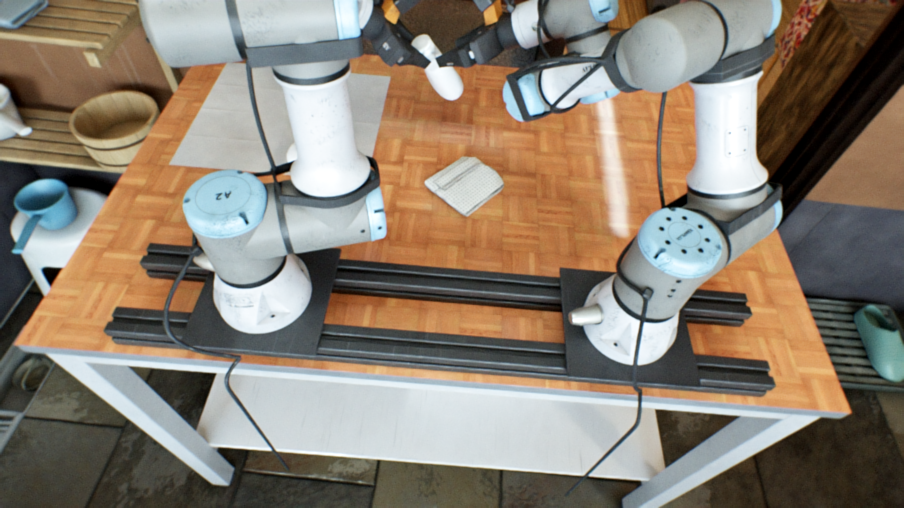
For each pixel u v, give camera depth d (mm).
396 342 724
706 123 602
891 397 1697
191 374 1598
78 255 817
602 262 873
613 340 707
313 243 617
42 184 1536
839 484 1519
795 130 1527
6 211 1630
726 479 1508
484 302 797
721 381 711
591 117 1106
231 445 1256
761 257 901
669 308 630
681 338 741
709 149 614
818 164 1423
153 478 1415
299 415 1309
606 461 1288
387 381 773
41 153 1355
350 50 471
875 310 1807
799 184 1485
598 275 799
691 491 1481
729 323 803
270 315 698
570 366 704
